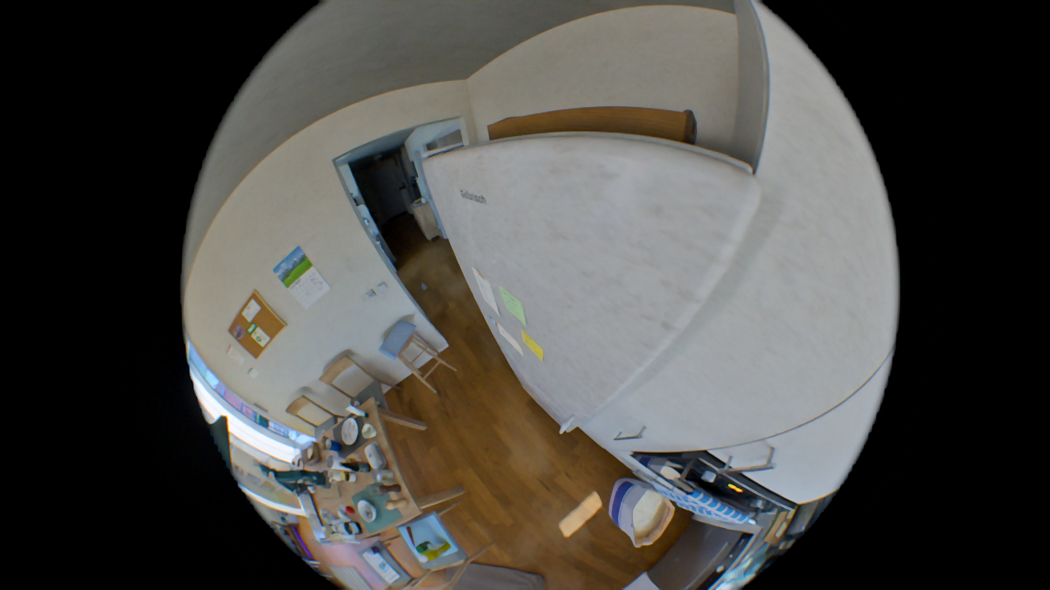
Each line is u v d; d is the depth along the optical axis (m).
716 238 0.069
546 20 0.290
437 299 2.618
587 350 0.241
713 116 0.287
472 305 2.480
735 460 0.182
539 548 0.613
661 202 0.084
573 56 0.422
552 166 0.123
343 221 0.809
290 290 0.623
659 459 0.427
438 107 0.857
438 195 0.380
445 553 0.361
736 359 0.151
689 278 0.092
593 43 0.339
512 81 0.669
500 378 1.743
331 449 0.506
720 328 0.159
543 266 0.210
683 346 0.214
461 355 1.946
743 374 0.147
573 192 0.124
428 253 3.654
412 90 0.669
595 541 0.619
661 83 0.326
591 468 1.095
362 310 1.150
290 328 0.664
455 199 0.307
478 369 1.821
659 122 0.170
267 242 0.395
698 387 0.218
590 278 0.162
